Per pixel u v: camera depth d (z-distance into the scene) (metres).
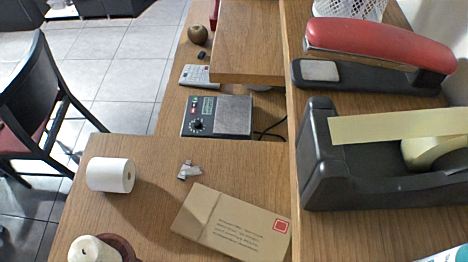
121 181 0.547
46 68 1.186
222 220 0.553
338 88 0.245
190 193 0.585
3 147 1.246
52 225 1.499
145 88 2.060
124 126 1.874
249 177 0.618
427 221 0.183
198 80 0.988
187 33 1.092
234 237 0.534
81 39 2.426
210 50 1.103
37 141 1.269
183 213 0.562
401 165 0.184
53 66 1.306
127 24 2.520
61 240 0.540
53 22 2.616
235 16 0.626
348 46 0.207
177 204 0.586
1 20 2.444
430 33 0.275
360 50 0.209
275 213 0.573
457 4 0.232
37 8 2.506
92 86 2.088
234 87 0.992
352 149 0.192
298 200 0.196
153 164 0.638
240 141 0.668
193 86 0.998
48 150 1.312
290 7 0.326
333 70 0.253
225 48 0.564
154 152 0.655
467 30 0.221
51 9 2.620
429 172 0.180
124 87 2.071
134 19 2.561
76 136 1.836
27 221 1.507
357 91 0.246
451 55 0.218
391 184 0.164
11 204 1.563
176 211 0.578
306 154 0.177
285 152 0.651
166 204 0.586
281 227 0.543
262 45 0.568
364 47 0.206
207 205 0.570
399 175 0.180
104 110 1.954
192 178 0.618
